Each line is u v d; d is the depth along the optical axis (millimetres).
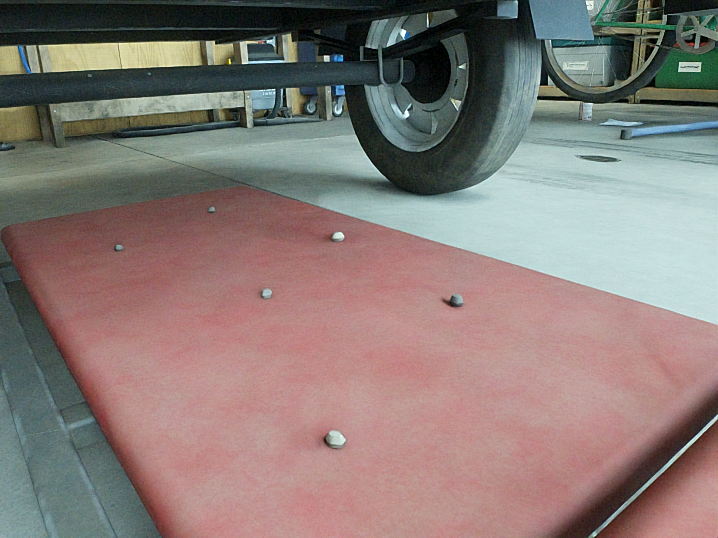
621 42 4137
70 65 2868
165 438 245
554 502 202
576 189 1222
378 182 1367
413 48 985
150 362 312
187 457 232
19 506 354
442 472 219
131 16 1129
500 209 1069
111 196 1329
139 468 232
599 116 2997
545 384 277
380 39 1228
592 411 253
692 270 723
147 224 613
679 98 3698
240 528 194
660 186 1230
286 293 405
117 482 375
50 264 489
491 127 1000
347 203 1160
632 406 255
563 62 4408
